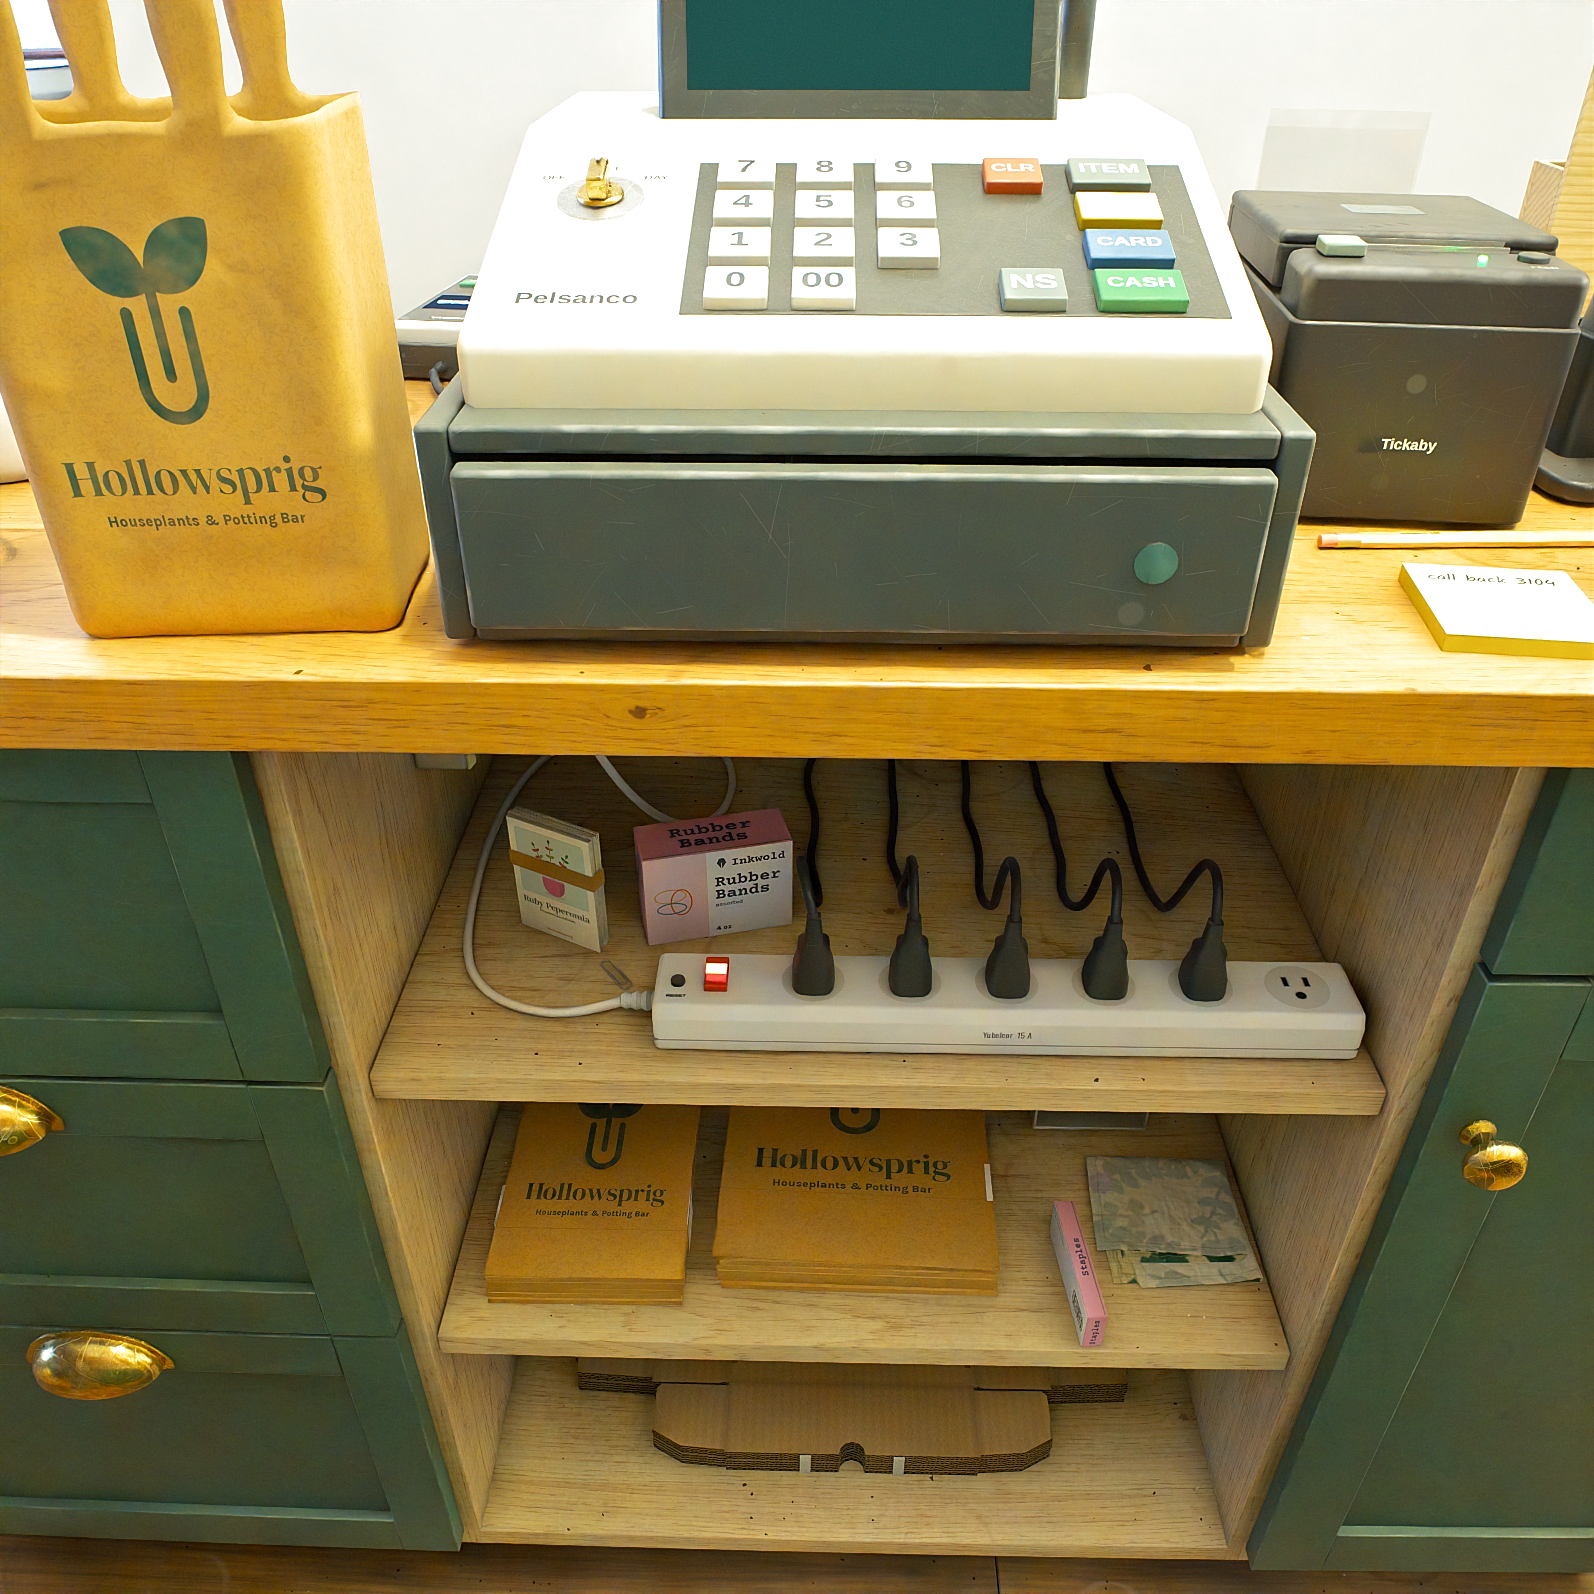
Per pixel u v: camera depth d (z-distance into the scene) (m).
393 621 0.589
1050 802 1.010
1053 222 0.577
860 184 0.600
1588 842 0.622
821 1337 0.919
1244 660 0.568
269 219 0.492
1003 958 0.763
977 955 0.862
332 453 0.542
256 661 0.568
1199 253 0.560
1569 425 0.734
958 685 0.550
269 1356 0.887
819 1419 1.101
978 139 0.629
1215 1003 0.771
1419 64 1.006
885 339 0.523
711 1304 0.941
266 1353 0.885
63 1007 0.719
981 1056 0.786
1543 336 0.629
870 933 0.881
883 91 0.647
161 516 0.555
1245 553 0.528
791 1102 0.777
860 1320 0.930
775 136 0.633
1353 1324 0.837
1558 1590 1.110
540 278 0.552
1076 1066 0.779
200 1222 0.821
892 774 1.030
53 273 0.499
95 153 0.476
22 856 0.661
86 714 0.568
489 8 0.986
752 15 0.637
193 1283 0.852
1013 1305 0.940
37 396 0.524
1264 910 0.901
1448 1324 0.848
